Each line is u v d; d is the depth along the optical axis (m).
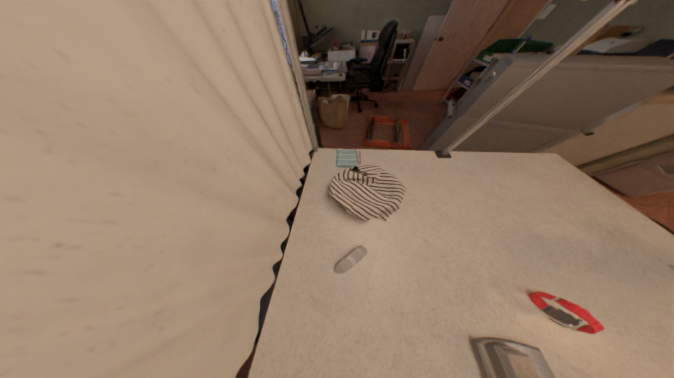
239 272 0.259
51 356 0.091
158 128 0.139
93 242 0.103
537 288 0.355
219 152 0.202
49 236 0.087
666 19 0.987
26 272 0.079
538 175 0.590
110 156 0.104
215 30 0.189
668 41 0.934
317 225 0.478
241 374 0.699
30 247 0.082
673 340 0.294
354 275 0.384
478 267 0.387
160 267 0.137
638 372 0.270
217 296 0.211
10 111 0.073
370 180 0.466
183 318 0.161
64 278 0.089
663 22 0.996
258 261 0.299
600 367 0.275
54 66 0.088
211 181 0.196
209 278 0.196
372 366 0.284
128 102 0.118
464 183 0.574
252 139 0.268
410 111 2.468
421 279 0.374
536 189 0.545
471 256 0.405
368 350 0.298
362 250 0.395
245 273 0.284
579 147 1.099
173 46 0.137
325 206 0.525
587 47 1.140
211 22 0.183
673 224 1.101
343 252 0.422
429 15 2.186
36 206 0.082
